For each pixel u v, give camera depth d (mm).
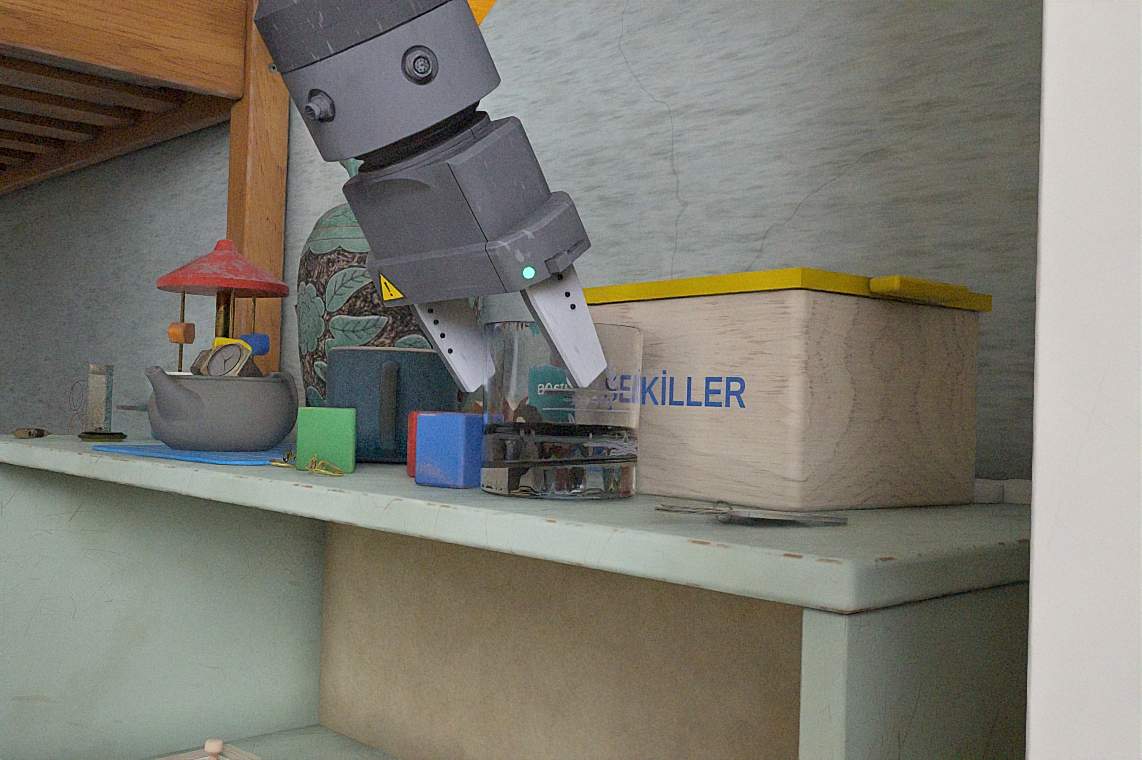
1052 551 166
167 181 1696
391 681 1214
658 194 983
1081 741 162
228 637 1238
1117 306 161
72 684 1124
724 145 933
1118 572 159
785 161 888
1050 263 168
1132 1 161
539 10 1105
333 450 704
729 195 927
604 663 989
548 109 1090
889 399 573
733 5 932
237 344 876
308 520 1305
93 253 1891
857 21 846
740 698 882
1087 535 162
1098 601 161
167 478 729
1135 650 157
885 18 829
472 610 1121
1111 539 160
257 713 1262
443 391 819
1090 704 161
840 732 374
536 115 1102
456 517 513
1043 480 167
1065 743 164
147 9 1319
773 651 862
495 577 1098
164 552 1188
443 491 590
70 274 1961
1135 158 160
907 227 810
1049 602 166
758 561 392
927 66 804
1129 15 161
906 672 400
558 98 1081
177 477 718
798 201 878
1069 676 164
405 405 799
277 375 958
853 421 555
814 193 868
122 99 1549
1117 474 160
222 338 1075
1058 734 164
